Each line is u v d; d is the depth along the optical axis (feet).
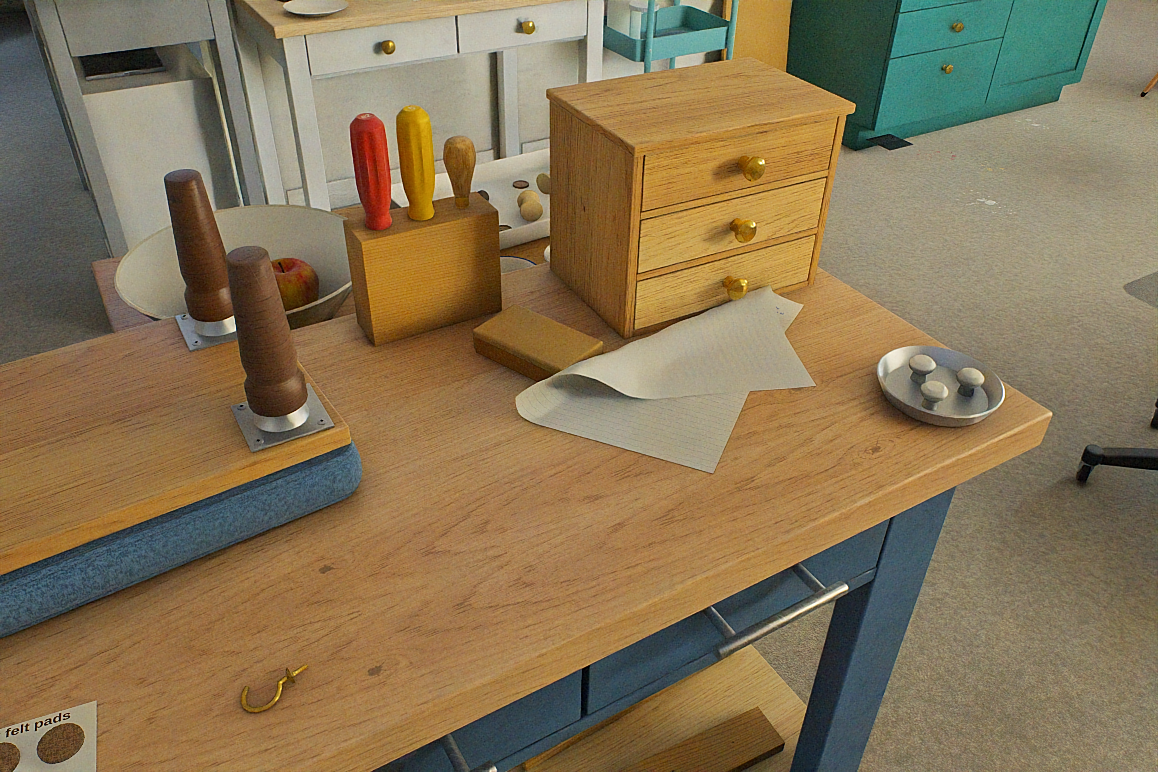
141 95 6.975
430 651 1.957
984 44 11.235
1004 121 12.320
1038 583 5.696
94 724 1.798
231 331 2.512
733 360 2.858
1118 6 17.539
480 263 2.929
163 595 2.065
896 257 9.128
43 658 1.923
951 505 6.249
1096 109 12.781
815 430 2.591
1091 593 5.638
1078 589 5.662
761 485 2.401
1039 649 5.289
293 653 1.946
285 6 6.959
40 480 2.028
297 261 3.421
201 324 2.500
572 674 2.309
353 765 1.819
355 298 2.925
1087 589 5.664
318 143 7.387
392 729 1.824
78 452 2.107
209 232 2.354
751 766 3.813
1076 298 8.544
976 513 6.191
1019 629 5.403
